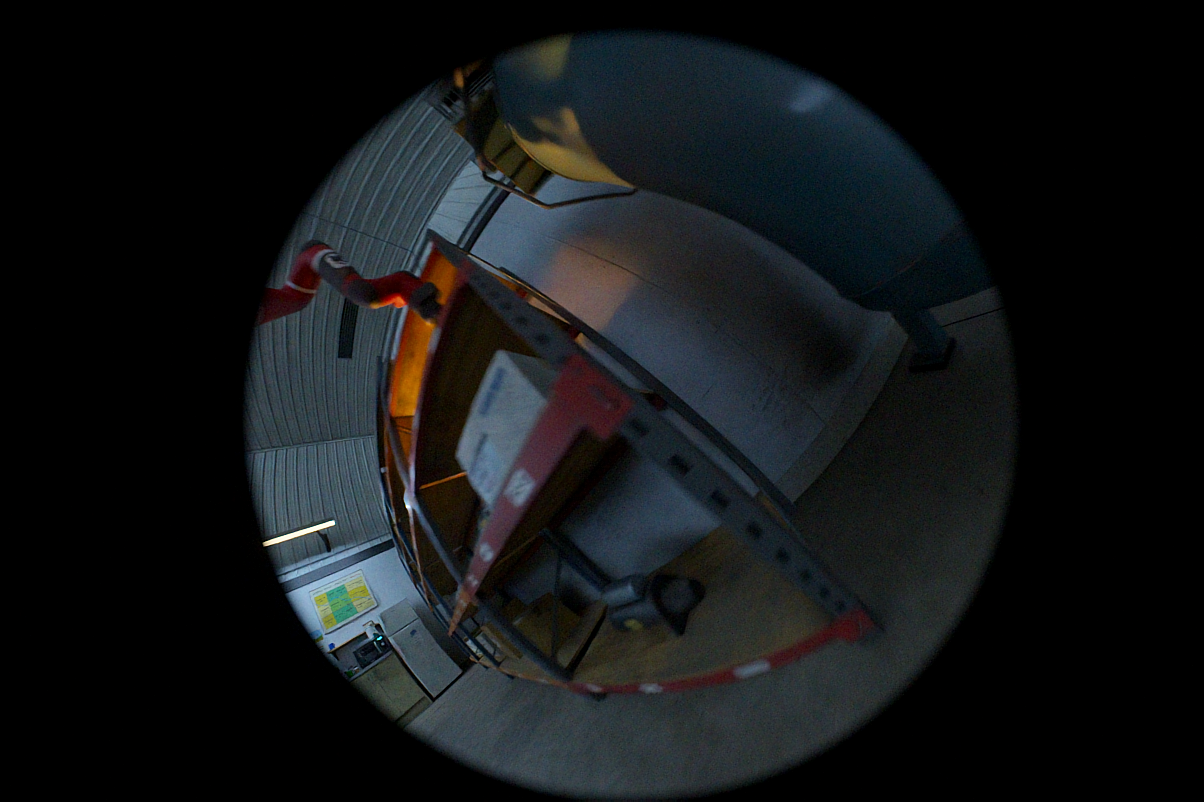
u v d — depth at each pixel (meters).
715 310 0.606
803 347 0.521
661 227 0.629
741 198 0.191
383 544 1.810
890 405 0.345
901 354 0.356
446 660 1.062
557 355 0.208
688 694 0.218
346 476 1.855
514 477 0.248
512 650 0.644
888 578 0.136
